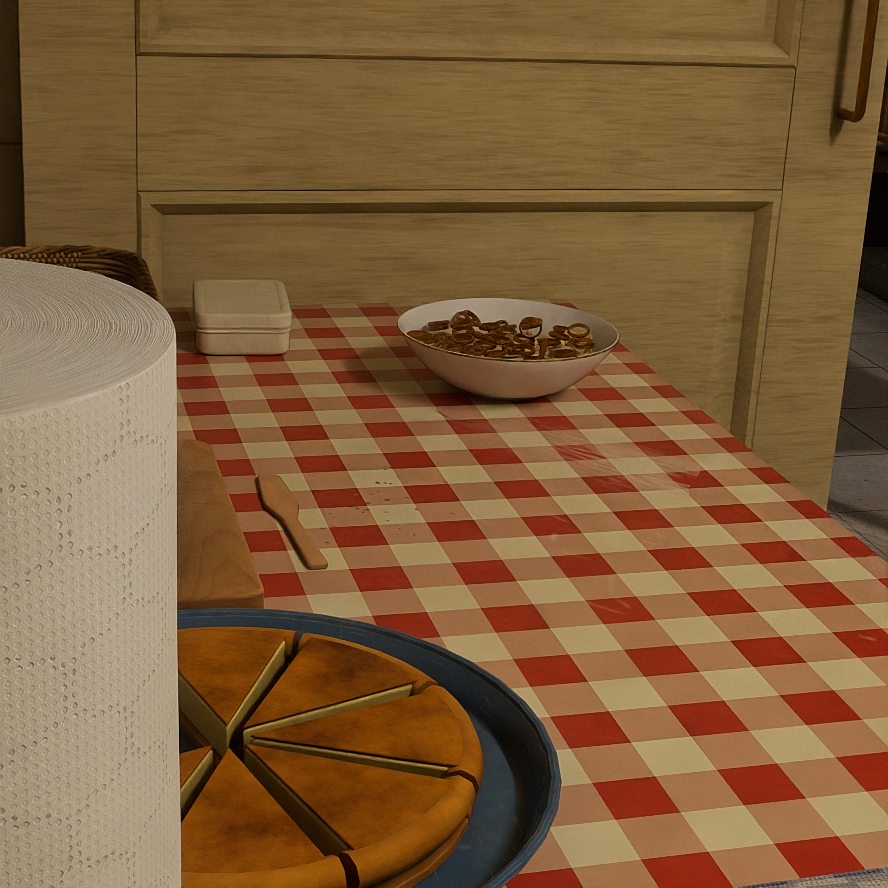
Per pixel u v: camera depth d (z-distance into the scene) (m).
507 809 0.818
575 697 0.934
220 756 0.836
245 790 0.766
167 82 1.674
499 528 1.161
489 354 1.383
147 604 0.287
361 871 0.718
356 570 1.082
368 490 1.215
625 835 0.804
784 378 1.981
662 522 1.186
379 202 1.770
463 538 1.141
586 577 1.090
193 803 0.785
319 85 1.715
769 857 0.792
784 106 1.859
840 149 1.896
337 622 0.961
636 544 1.146
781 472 2.026
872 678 0.973
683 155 1.848
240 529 1.092
